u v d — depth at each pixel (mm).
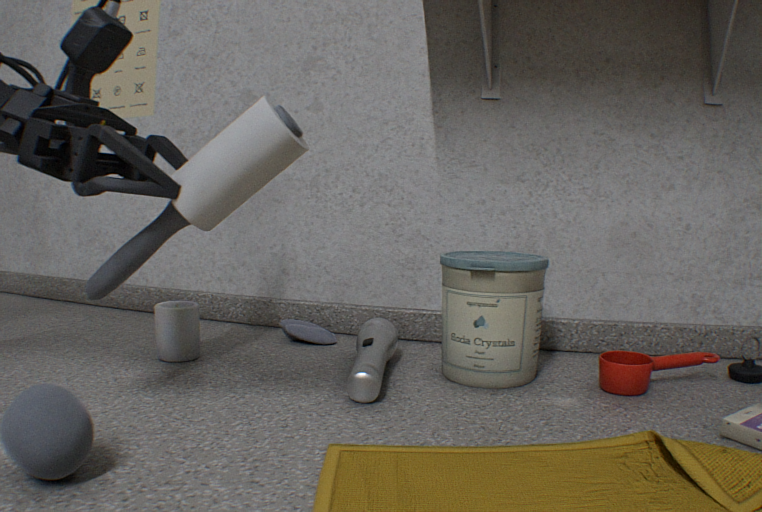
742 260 610
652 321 650
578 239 670
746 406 450
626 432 417
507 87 681
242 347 671
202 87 808
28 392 316
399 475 357
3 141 415
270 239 793
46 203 924
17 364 543
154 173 387
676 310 640
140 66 839
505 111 684
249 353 646
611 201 655
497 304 524
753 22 580
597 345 655
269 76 774
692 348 620
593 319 672
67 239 914
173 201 398
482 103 692
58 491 303
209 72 803
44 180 922
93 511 286
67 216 910
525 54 670
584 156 660
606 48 640
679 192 629
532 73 670
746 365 524
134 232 865
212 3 793
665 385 526
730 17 509
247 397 500
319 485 340
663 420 436
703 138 614
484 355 532
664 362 517
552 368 600
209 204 400
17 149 417
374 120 734
